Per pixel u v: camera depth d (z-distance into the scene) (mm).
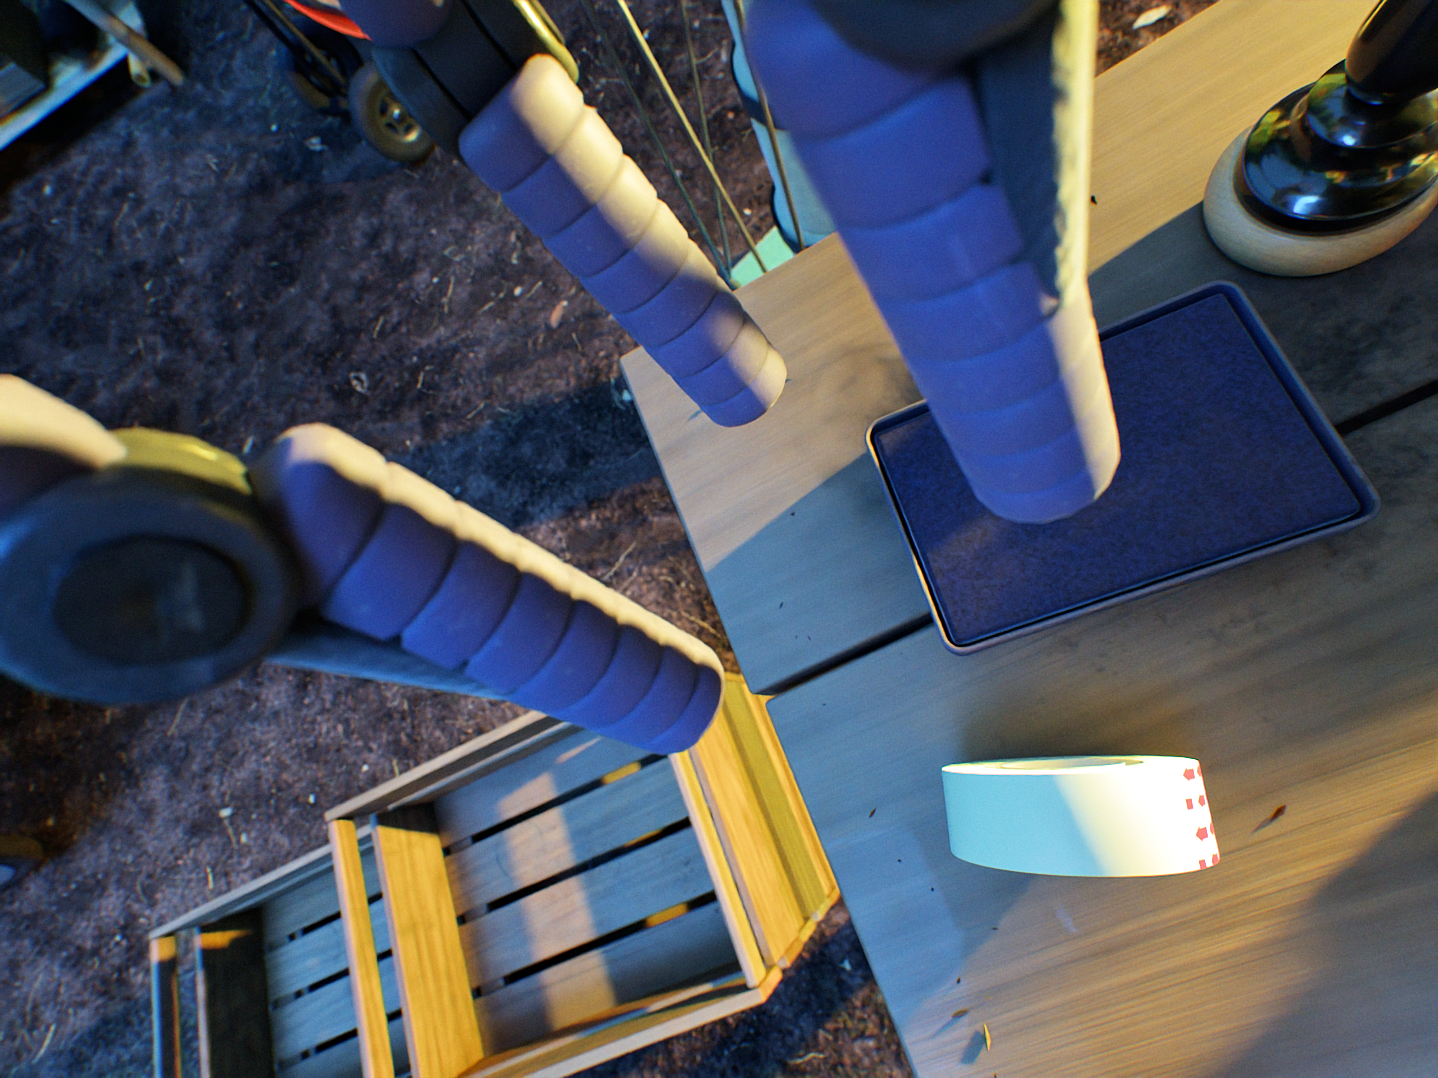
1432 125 156
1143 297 203
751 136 1434
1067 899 174
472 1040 798
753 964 597
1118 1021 165
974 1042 173
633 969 773
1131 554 177
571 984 791
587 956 793
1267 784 167
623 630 64
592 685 61
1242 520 171
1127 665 182
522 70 65
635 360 256
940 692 195
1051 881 176
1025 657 190
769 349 94
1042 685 187
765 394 93
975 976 176
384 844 810
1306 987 157
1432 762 159
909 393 218
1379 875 157
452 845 892
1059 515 62
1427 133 160
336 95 1834
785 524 222
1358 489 166
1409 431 175
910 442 202
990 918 178
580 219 72
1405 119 156
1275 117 179
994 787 140
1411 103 155
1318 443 170
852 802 196
